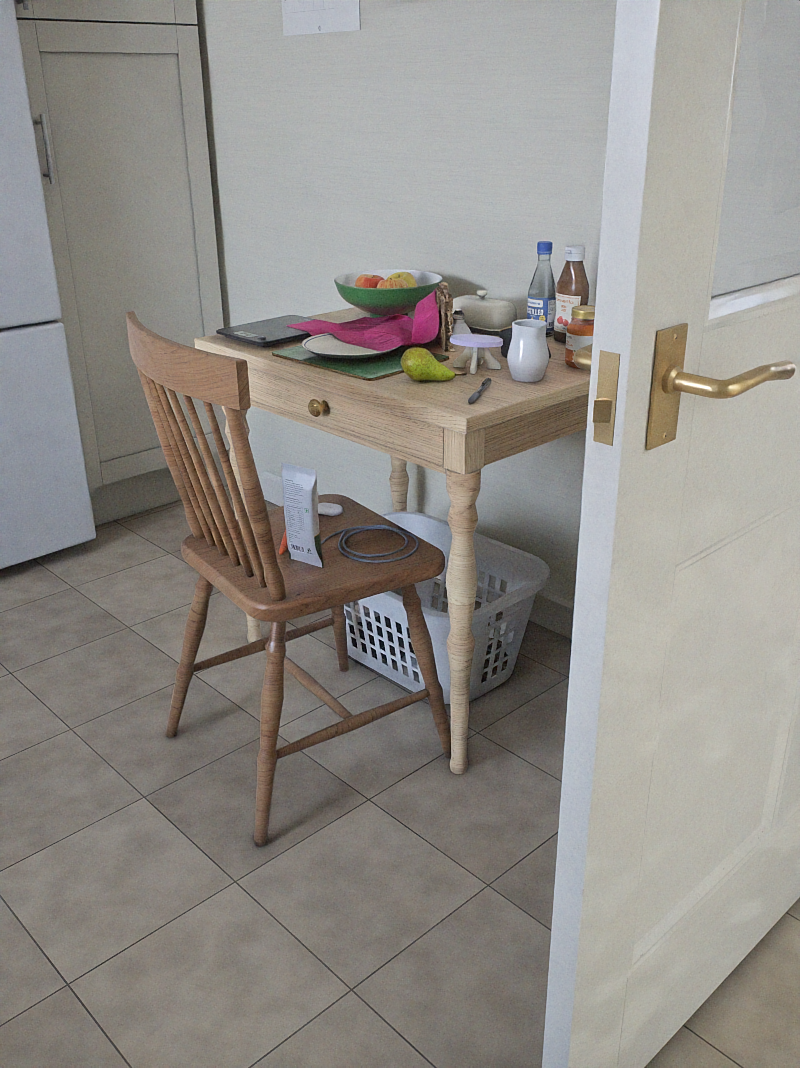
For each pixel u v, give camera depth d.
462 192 2.250
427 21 2.179
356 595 1.699
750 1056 1.360
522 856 1.719
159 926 1.585
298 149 2.624
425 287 2.156
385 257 2.500
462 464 1.642
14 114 2.365
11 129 2.370
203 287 2.991
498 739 2.028
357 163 2.474
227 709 2.138
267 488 3.205
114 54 2.607
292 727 2.075
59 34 2.490
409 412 1.656
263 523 1.555
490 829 1.782
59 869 1.704
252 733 2.057
